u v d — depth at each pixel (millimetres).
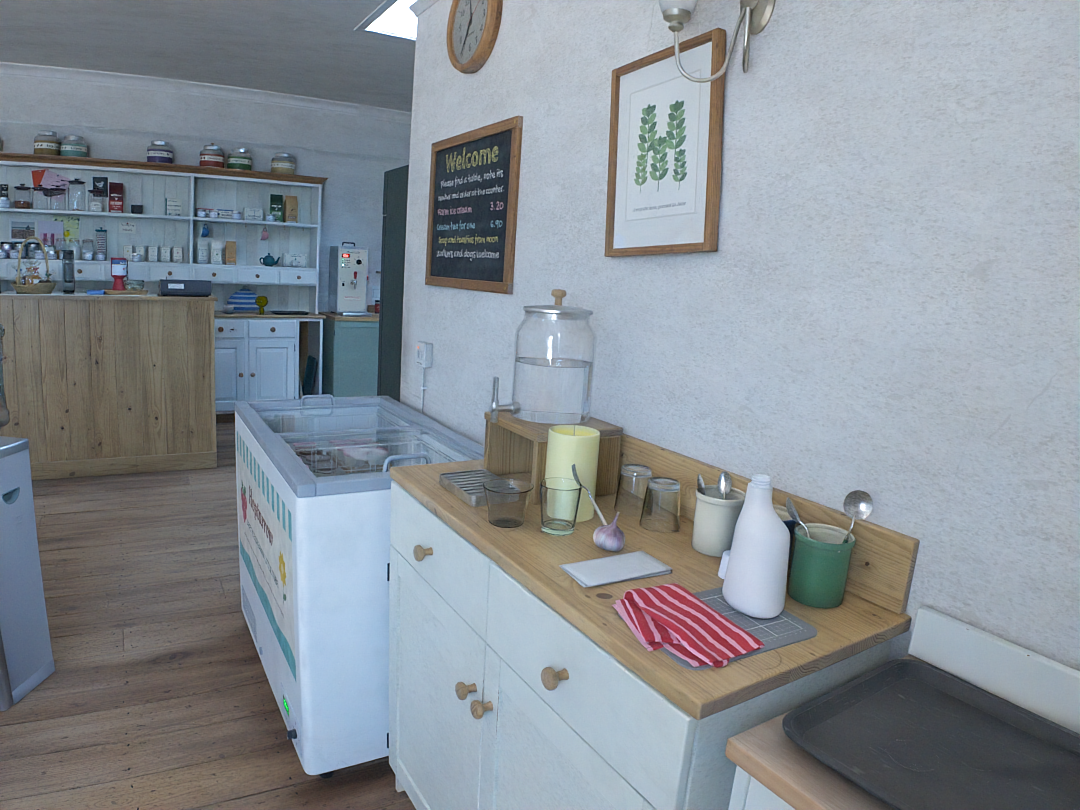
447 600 1366
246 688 2162
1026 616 859
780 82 1176
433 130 2458
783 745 757
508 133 1977
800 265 1165
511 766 1182
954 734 765
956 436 943
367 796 1742
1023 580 863
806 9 1117
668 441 1468
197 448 4386
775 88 1186
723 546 1199
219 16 3873
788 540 964
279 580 1822
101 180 5256
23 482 1952
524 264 1947
